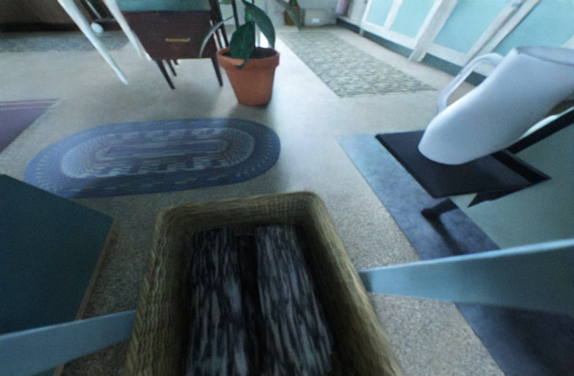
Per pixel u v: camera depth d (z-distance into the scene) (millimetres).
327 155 721
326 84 1164
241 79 814
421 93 1107
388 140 360
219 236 371
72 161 665
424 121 901
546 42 869
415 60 1520
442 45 1293
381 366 257
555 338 368
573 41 796
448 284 162
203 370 248
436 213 517
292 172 657
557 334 372
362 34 2013
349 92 1089
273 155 709
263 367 281
